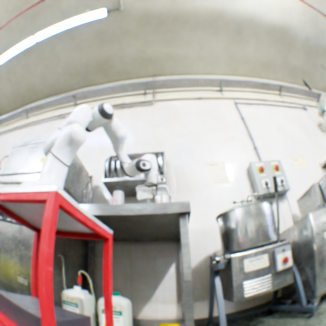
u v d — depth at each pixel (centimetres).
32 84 276.2
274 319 67.8
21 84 268.2
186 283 69.4
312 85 279.7
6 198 40.5
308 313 46.0
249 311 101.7
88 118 90.8
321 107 196.2
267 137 207.0
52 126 251.2
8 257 71.7
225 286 89.6
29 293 60.1
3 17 121.4
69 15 181.7
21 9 130.5
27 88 280.4
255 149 197.7
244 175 180.0
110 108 98.9
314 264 64.3
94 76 290.2
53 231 35.1
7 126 279.7
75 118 82.3
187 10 197.6
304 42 199.9
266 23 194.0
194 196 172.2
